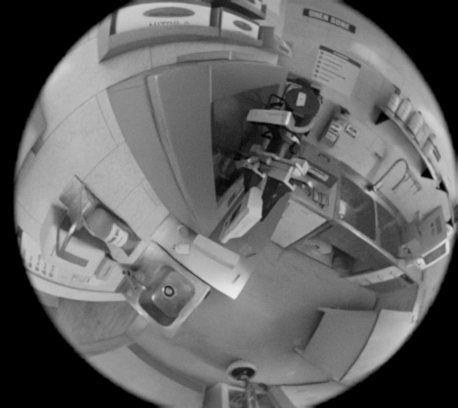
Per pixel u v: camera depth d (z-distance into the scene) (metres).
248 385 0.311
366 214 0.852
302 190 0.782
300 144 1.062
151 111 0.124
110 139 0.211
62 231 0.101
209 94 0.163
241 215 0.247
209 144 0.239
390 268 0.573
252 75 0.213
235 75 0.177
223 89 0.179
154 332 0.785
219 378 0.509
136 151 0.255
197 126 0.185
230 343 0.843
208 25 0.136
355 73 0.379
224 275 0.510
